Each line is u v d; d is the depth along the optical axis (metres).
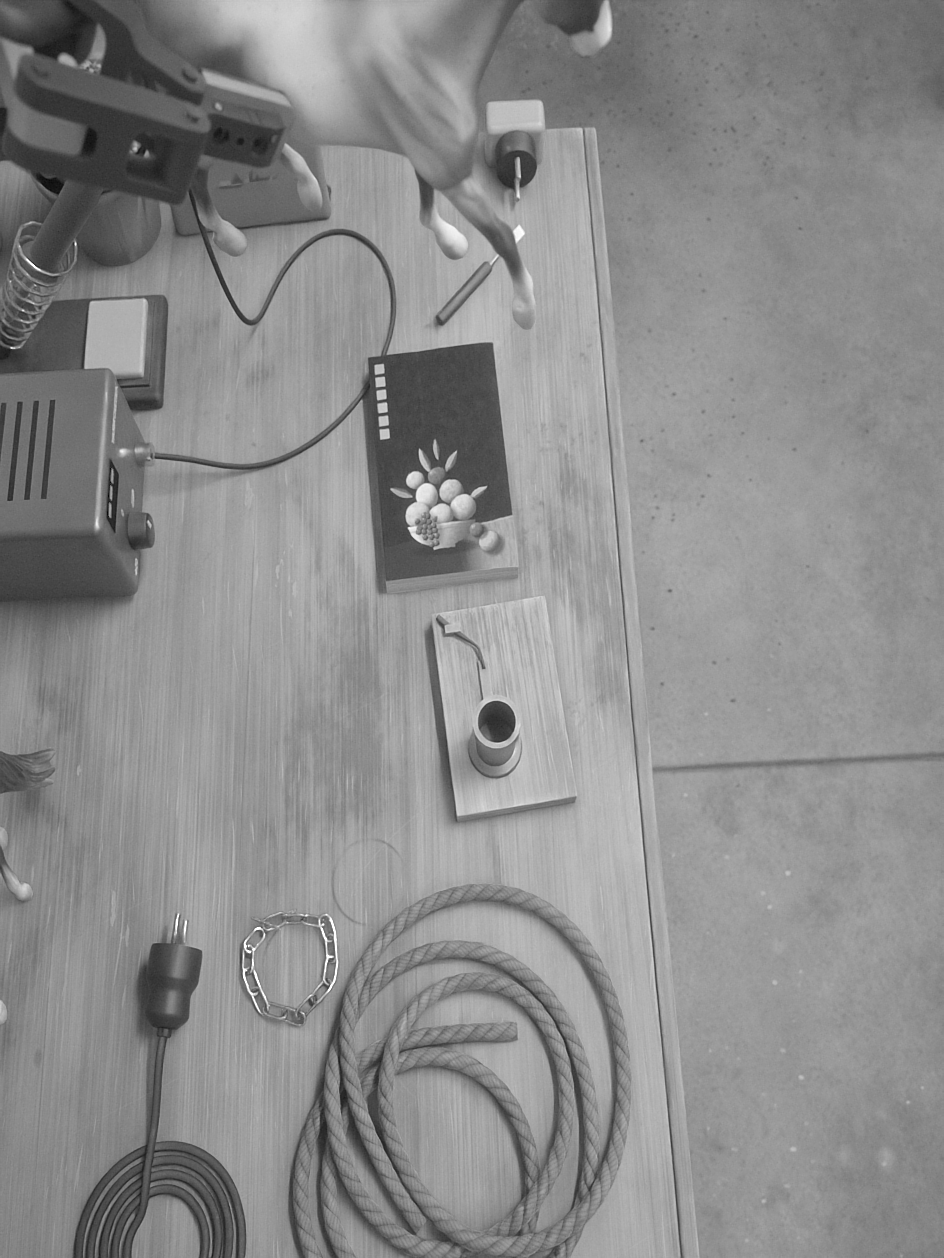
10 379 0.720
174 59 0.319
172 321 0.841
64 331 0.823
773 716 1.590
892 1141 1.416
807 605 1.641
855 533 1.675
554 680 0.733
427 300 0.843
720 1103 1.433
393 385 0.802
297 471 0.800
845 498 1.693
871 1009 1.466
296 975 0.692
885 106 1.924
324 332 0.836
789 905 1.508
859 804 1.549
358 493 0.794
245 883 0.710
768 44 1.971
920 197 1.863
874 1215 1.391
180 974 0.661
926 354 1.768
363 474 0.799
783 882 1.518
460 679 0.735
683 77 1.950
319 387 0.821
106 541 0.700
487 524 0.766
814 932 1.497
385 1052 0.656
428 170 0.362
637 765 0.730
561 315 0.836
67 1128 0.668
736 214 1.857
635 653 0.753
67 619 0.768
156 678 0.754
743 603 1.644
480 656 0.735
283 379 0.824
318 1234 0.648
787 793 1.555
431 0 0.319
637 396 1.754
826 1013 1.465
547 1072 0.672
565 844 0.714
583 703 0.743
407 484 0.777
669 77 1.950
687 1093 1.438
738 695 1.601
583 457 0.800
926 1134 1.418
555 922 0.689
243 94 0.335
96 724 0.745
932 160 1.887
